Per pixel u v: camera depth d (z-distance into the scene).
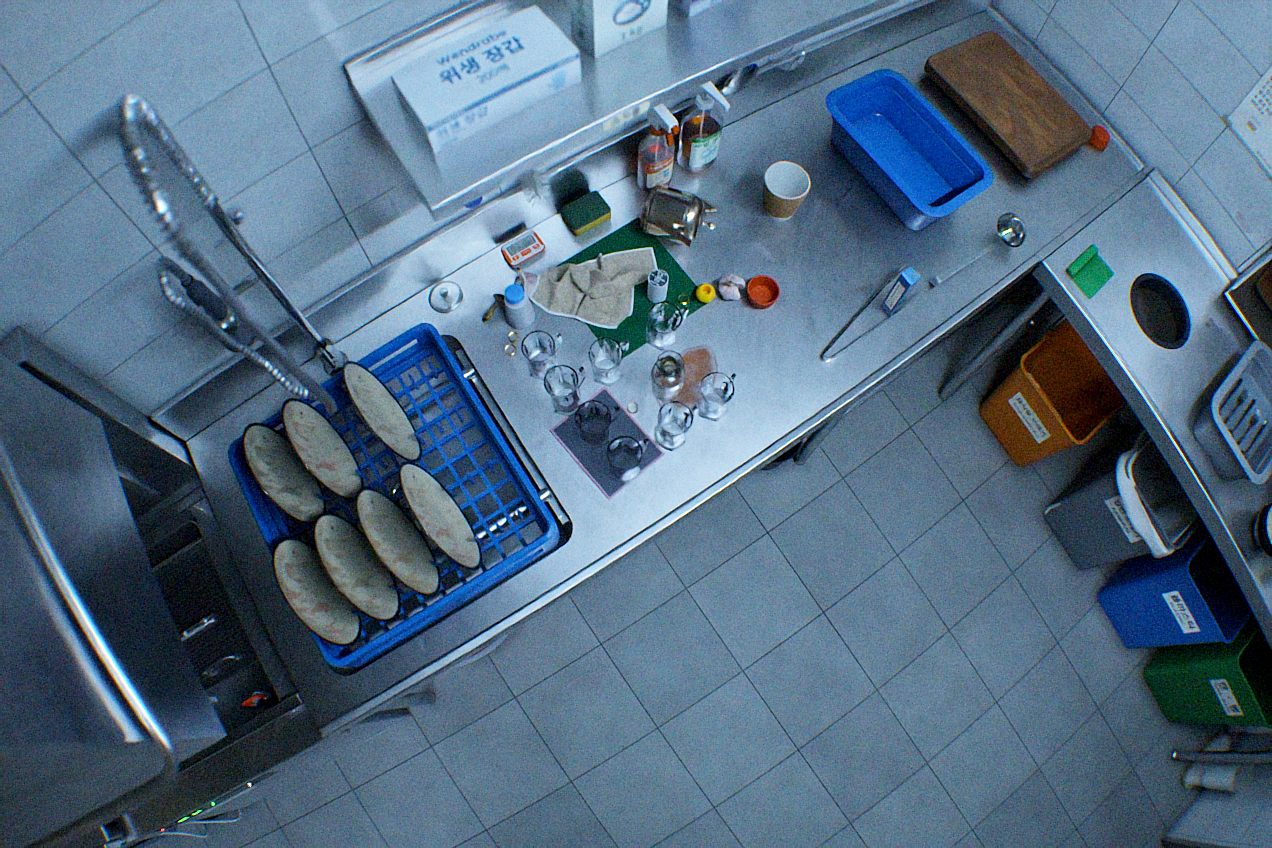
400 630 1.312
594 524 1.480
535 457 1.525
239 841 1.961
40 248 0.901
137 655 0.878
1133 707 2.098
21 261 0.890
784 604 2.259
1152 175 1.791
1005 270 1.680
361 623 1.368
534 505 1.476
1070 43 1.818
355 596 1.284
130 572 0.994
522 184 1.510
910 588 2.270
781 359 1.597
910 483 2.386
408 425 1.518
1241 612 1.711
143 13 0.739
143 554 1.072
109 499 1.049
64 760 0.644
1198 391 1.578
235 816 1.991
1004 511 2.350
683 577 2.289
